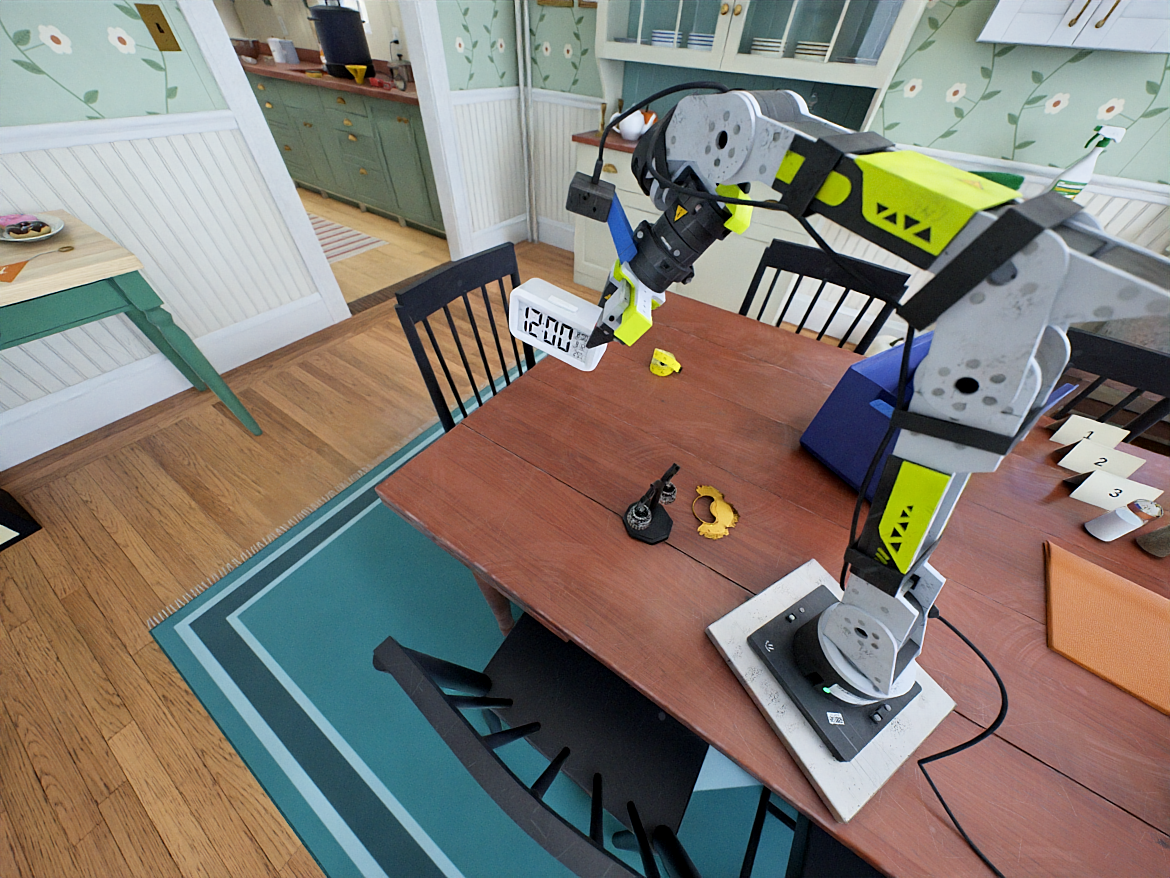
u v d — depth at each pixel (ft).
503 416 2.508
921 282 6.873
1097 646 1.700
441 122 7.522
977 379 0.746
